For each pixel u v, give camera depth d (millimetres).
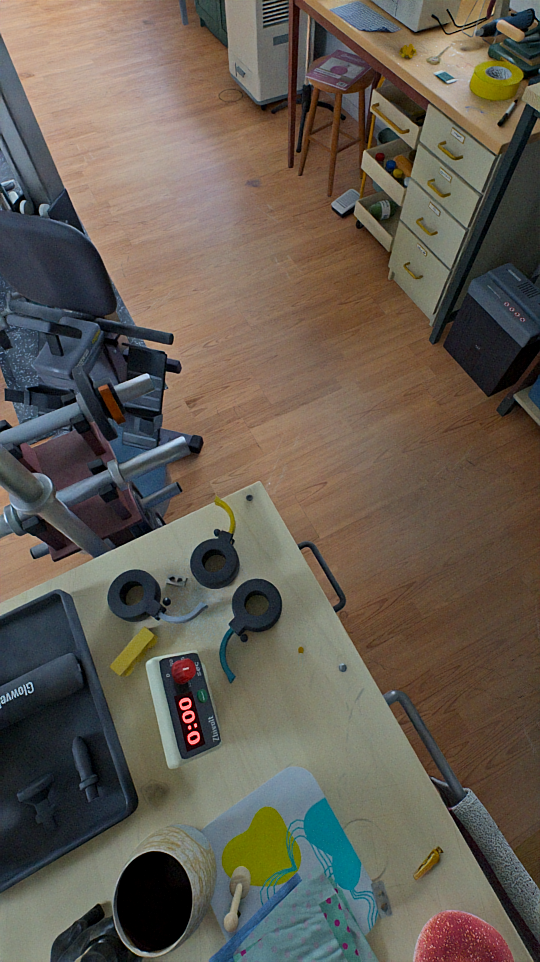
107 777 516
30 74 2954
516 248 1815
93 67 2986
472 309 1708
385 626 1456
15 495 489
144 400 1320
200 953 456
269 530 648
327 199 2382
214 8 2911
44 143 886
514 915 507
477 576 1523
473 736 1322
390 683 1385
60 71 2967
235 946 450
